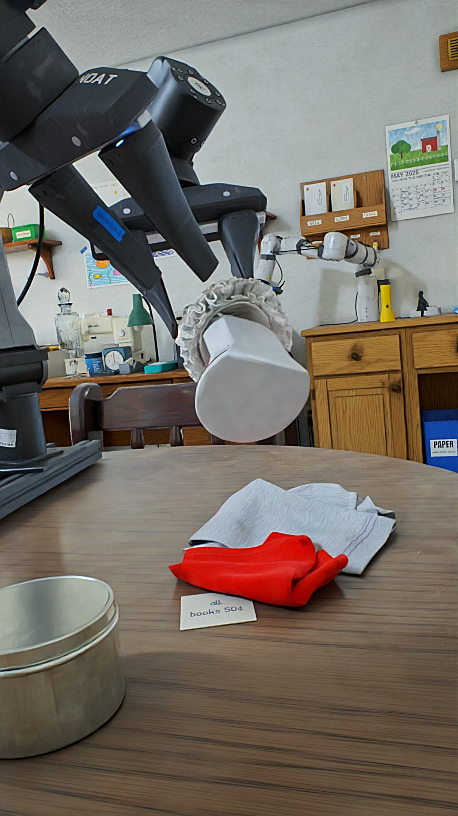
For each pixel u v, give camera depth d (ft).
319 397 9.394
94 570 1.782
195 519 2.139
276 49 10.004
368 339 9.041
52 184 1.411
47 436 10.403
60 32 9.383
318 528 1.833
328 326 9.762
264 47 10.051
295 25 9.862
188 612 1.457
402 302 10.098
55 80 1.179
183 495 2.449
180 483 2.636
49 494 2.691
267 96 10.165
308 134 10.080
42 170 1.313
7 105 1.170
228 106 10.372
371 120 9.774
